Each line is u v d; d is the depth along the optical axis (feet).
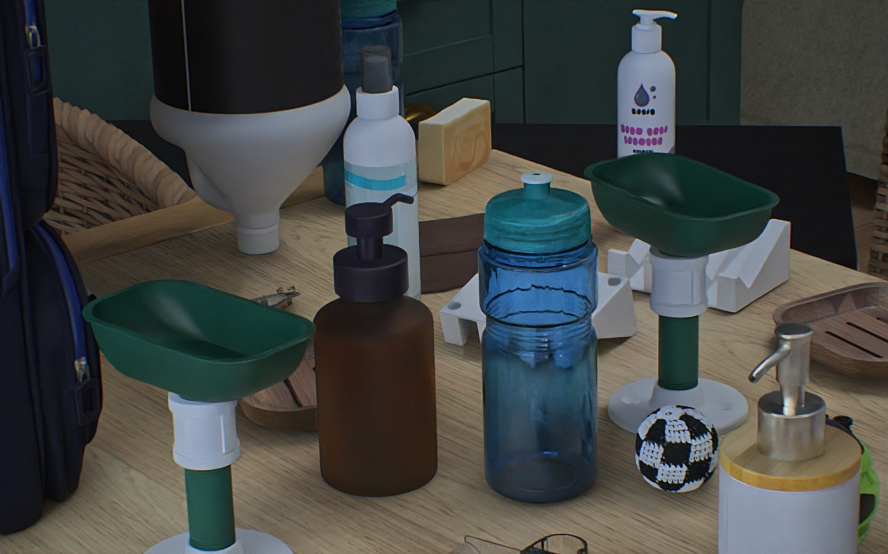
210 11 5.734
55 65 10.363
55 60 10.357
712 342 5.505
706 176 5.061
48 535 4.663
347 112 6.014
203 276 6.012
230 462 4.370
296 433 5.088
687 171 5.117
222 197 6.177
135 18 10.567
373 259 4.691
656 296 5.015
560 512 4.695
